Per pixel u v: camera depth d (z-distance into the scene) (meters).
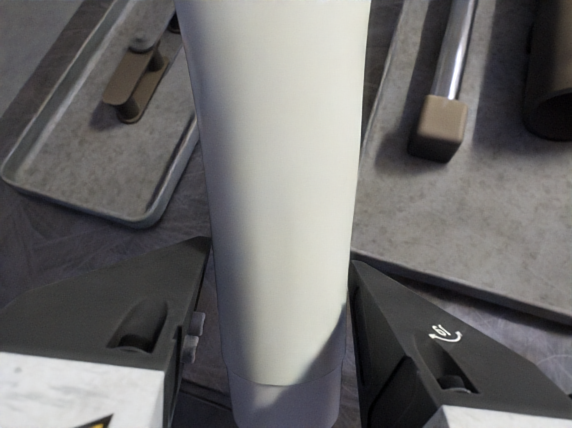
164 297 0.083
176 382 0.088
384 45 0.452
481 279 0.339
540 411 0.070
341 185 0.103
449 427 0.062
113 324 0.071
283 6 0.090
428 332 0.091
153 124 0.420
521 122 0.398
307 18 0.091
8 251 0.375
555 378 0.310
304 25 0.091
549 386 0.079
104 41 0.467
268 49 0.091
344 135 0.101
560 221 0.355
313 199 0.098
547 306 0.302
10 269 0.368
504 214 0.361
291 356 0.104
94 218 0.384
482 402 0.070
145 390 0.057
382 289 0.110
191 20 0.096
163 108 0.427
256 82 0.092
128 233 0.376
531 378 0.080
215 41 0.094
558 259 0.342
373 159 0.390
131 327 0.075
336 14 0.094
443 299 0.338
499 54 0.434
